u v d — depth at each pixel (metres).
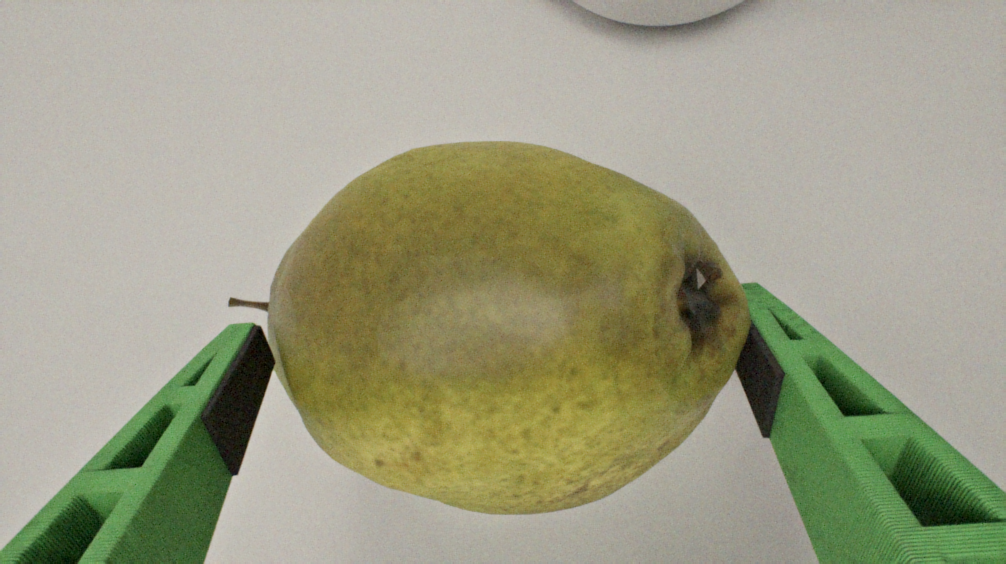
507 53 0.150
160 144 0.151
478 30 0.151
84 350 0.146
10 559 0.064
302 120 0.150
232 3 0.154
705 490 0.137
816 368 0.083
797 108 0.146
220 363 0.092
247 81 0.151
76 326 0.146
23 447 0.144
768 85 0.146
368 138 0.149
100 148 0.151
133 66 0.153
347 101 0.150
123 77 0.153
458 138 0.148
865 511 0.063
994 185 0.142
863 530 0.064
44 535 0.067
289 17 0.153
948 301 0.140
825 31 0.147
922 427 0.069
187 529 0.078
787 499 0.136
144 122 0.151
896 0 0.148
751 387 0.090
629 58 0.148
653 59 0.148
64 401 0.145
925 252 0.141
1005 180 0.142
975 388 0.137
